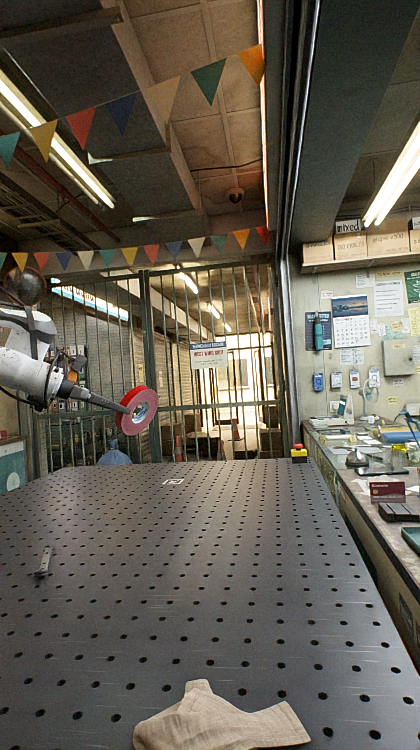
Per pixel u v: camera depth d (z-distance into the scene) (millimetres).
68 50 1298
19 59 1319
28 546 1069
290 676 538
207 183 2716
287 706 479
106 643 635
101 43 1280
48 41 1259
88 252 2835
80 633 666
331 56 1220
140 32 1524
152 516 1240
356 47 1193
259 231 2764
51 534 1145
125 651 613
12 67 1644
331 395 3109
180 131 2137
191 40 1576
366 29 1133
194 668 565
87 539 1086
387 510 928
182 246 3217
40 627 692
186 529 1109
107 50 1308
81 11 1168
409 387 3025
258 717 461
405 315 3029
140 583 822
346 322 3078
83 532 1142
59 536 1124
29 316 983
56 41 1261
